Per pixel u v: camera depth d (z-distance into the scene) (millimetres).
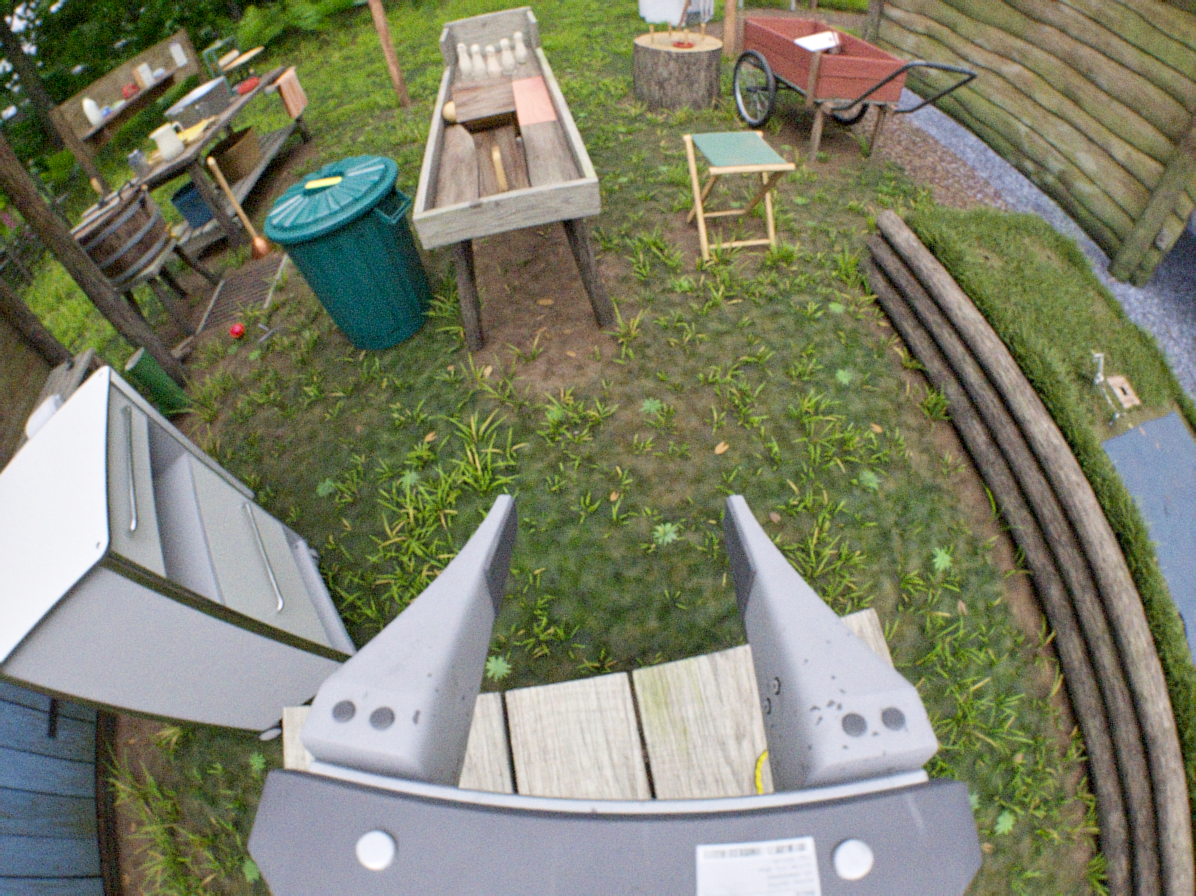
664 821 56
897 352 1581
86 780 845
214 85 2062
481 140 1035
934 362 1429
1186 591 670
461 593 102
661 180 2261
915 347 1504
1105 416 956
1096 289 1215
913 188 2170
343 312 1617
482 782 432
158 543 604
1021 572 1101
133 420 702
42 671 450
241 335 1974
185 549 747
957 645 1044
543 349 1717
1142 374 1003
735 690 459
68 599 445
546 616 1243
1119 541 804
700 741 437
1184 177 1076
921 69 2820
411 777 72
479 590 108
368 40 5877
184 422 1757
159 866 807
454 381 1673
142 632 579
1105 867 569
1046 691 937
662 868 50
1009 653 1019
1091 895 567
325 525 1437
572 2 5493
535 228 2119
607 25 4357
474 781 433
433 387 1677
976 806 822
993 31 1950
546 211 1113
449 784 79
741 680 464
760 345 1643
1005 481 1176
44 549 459
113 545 488
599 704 467
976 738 927
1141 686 643
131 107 1836
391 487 1486
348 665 82
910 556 1211
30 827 559
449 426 1583
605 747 443
